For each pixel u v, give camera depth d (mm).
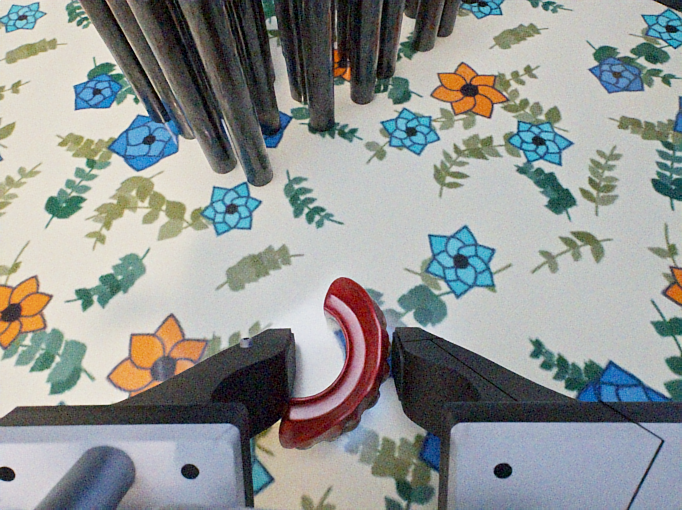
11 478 62
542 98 197
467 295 154
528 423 63
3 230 171
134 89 177
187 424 64
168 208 174
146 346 148
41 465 62
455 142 186
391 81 204
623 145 183
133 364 145
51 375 144
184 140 190
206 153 169
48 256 165
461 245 163
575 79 202
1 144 191
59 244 167
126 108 200
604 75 203
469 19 224
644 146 183
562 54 210
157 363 145
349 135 190
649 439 59
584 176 176
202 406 69
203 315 152
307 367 143
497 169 179
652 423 63
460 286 155
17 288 159
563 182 175
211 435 61
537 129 189
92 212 174
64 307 155
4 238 169
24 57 218
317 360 144
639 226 165
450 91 201
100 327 151
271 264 161
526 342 145
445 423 67
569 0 229
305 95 195
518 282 156
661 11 223
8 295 158
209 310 153
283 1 153
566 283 155
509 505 62
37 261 164
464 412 66
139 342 148
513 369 141
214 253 164
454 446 62
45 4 237
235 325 150
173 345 148
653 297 152
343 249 163
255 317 152
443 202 172
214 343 148
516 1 230
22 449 61
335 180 178
